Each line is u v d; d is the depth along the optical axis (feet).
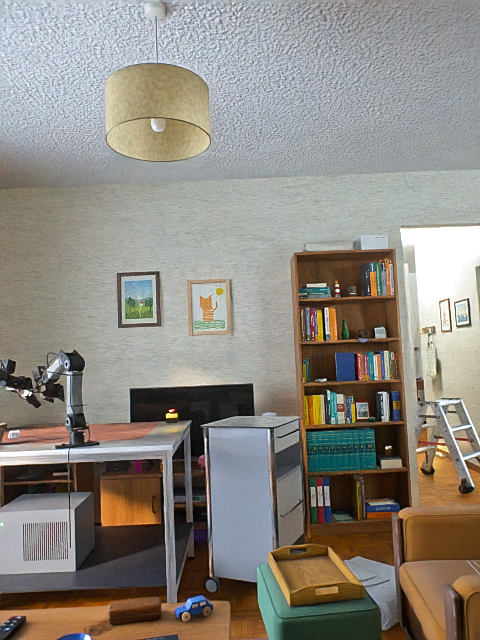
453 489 14.885
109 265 12.910
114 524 10.954
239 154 11.543
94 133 10.185
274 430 8.641
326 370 12.601
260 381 12.681
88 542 8.865
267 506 8.517
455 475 16.574
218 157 11.662
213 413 11.766
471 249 16.700
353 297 11.866
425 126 10.494
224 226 12.990
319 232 12.978
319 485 11.547
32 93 8.595
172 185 13.074
